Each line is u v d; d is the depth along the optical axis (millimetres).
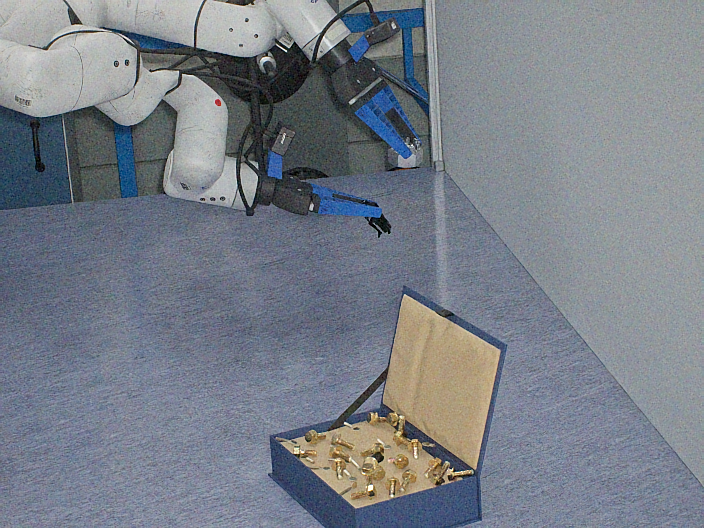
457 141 3279
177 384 2440
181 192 2541
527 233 2785
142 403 2381
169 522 2028
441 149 3443
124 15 2590
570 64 2415
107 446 2249
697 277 1969
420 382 2079
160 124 4064
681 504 1990
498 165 2945
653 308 2150
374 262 2910
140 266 2969
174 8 2555
